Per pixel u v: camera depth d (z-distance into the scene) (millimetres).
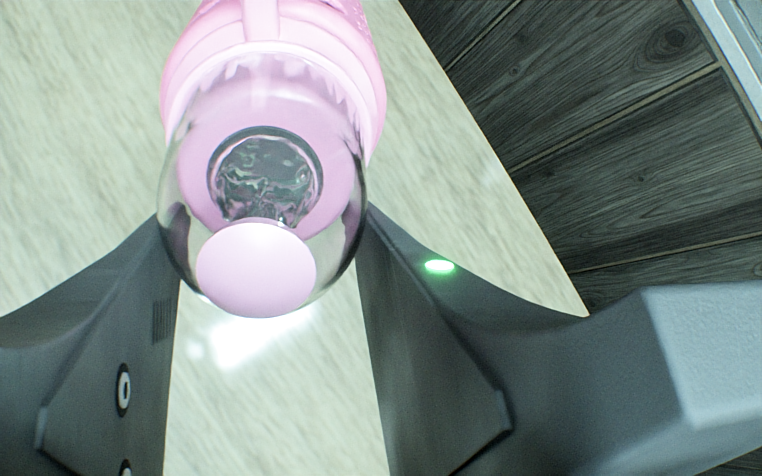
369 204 145
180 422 464
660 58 649
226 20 152
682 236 762
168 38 502
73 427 69
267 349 492
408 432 111
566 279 584
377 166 542
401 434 116
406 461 114
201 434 467
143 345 107
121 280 95
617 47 692
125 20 493
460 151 569
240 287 108
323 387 501
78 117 471
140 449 103
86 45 480
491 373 72
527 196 1006
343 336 512
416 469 107
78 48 478
